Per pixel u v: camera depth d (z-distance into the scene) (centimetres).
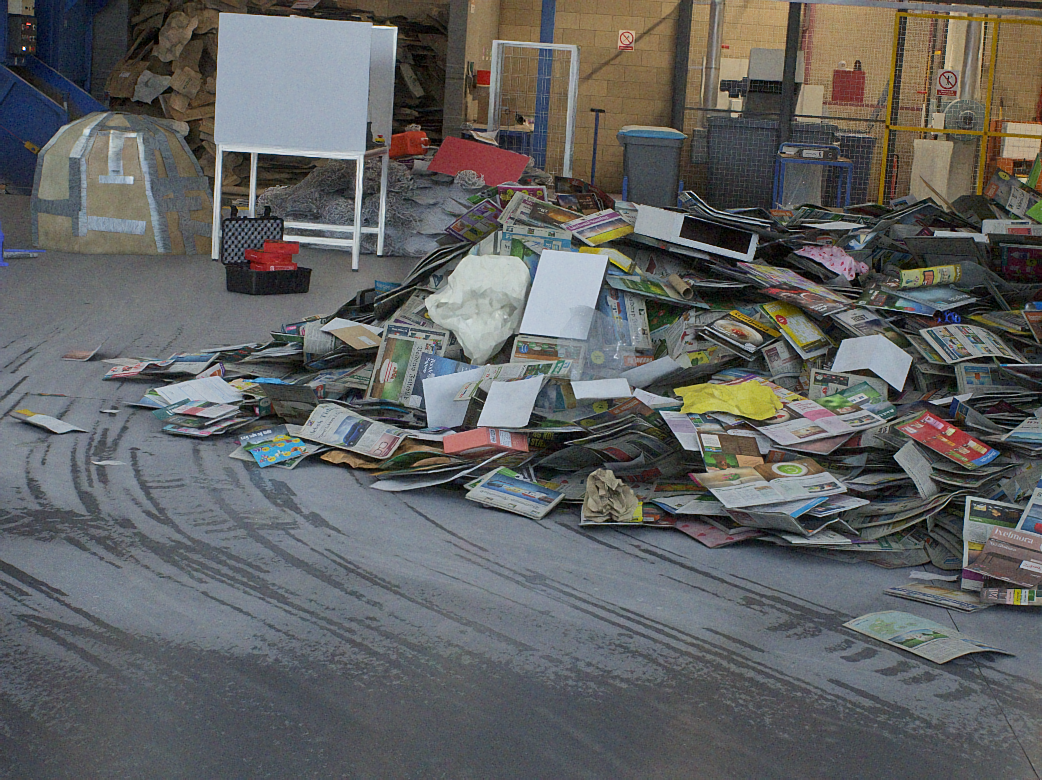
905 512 666.7
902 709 508.1
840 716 499.1
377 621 555.7
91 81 2219.6
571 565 633.1
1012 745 485.8
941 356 763.8
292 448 756.1
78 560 599.8
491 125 1785.2
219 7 2230.3
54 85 2077.6
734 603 600.2
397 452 763.9
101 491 693.4
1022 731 497.1
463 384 802.8
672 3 2579.2
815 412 732.5
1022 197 922.0
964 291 822.1
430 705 486.3
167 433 804.4
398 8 2602.5
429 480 726.0
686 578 626.3
